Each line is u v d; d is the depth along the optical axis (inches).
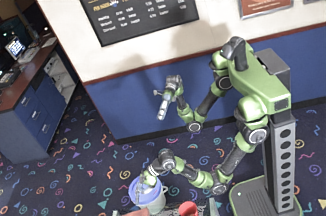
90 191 118.69
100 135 146.05
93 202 113.58
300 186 90.43
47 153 144.40
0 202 130.63
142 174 50.54
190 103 117.57
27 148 141.73
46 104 151.42
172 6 91.54
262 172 99.48
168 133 129.04
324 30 93.63
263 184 84.74
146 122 125.58
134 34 98.67
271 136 59.35
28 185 133.83
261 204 80.03
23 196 128.94
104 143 140.13
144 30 97.53
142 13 93.56
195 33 97.67
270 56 51.91
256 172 100.33
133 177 117.35
